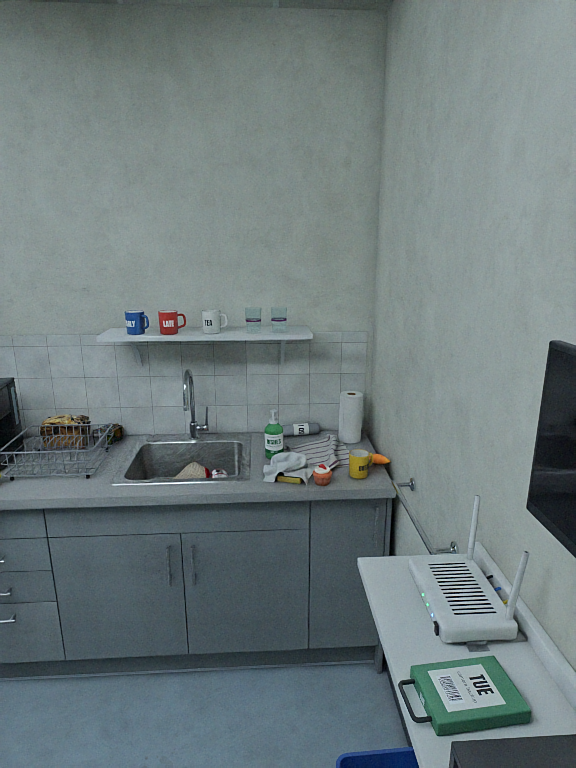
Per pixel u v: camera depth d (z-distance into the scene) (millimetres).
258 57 2033
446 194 1420
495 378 1142
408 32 1746
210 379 2373
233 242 2220
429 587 1061
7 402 2096
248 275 2262
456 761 706
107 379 2343
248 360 2359
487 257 1172
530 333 991
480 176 1201
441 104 1447
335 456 2175
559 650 906
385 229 2107
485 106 1169
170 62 2019
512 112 1046
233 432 2451
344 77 2071
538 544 975
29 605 1985
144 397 2377
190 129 2088
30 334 2275
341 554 2007
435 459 1546
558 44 884
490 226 1154
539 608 975
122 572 1970
